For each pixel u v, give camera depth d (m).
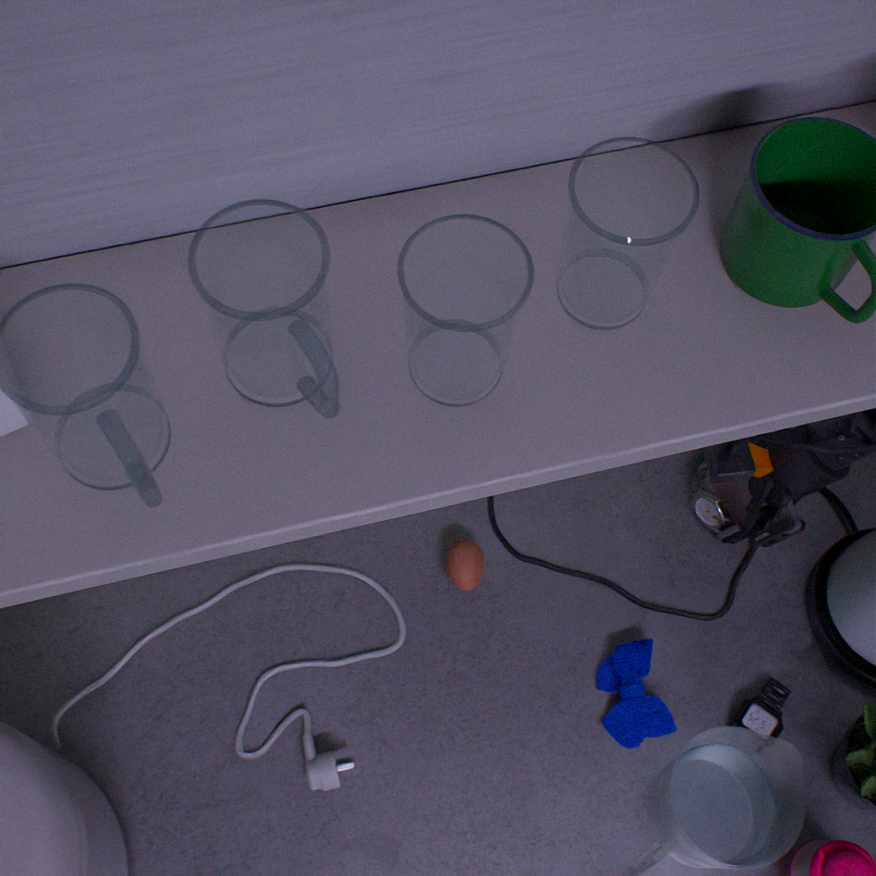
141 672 1.153
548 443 0.644
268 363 0.663
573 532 1.230
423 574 1.205
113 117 0.601
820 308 0.688
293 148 0.660
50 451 0.635
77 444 0.638
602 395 0.659
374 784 1.110
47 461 0.633
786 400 0.660
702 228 0.712
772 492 1.154
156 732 1.127
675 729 1.119
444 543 1.221
